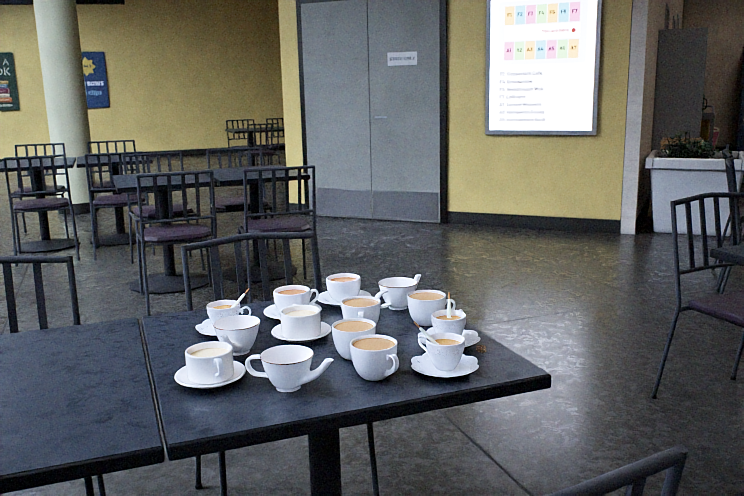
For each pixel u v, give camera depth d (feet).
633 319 13.351
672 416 9.484
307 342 5.515
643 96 20.048
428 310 5.712
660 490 7.786
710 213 20.119
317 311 5.635
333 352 5.295
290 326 5.466
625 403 9.897
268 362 4.512
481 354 5.188
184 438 4.042
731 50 40.976
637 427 9.207
